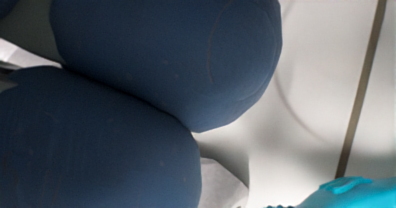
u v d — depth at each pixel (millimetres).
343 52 117
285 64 127
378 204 91
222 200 111
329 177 122
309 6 121
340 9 117
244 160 137
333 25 118
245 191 121
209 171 117
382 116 113
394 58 110
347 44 116
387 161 113
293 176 128
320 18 120
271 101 130
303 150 126
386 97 112
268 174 133
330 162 122
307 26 122
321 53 120
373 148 115
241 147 137
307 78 123
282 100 128
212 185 114
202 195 111
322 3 119
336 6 117
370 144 115
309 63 123
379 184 96
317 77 122
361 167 117
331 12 118
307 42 122
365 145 116
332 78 119
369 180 97
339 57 118
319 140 123
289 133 128
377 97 113
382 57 112
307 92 124
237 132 137
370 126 115
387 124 112
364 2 113
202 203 109
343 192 94
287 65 126
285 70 127
